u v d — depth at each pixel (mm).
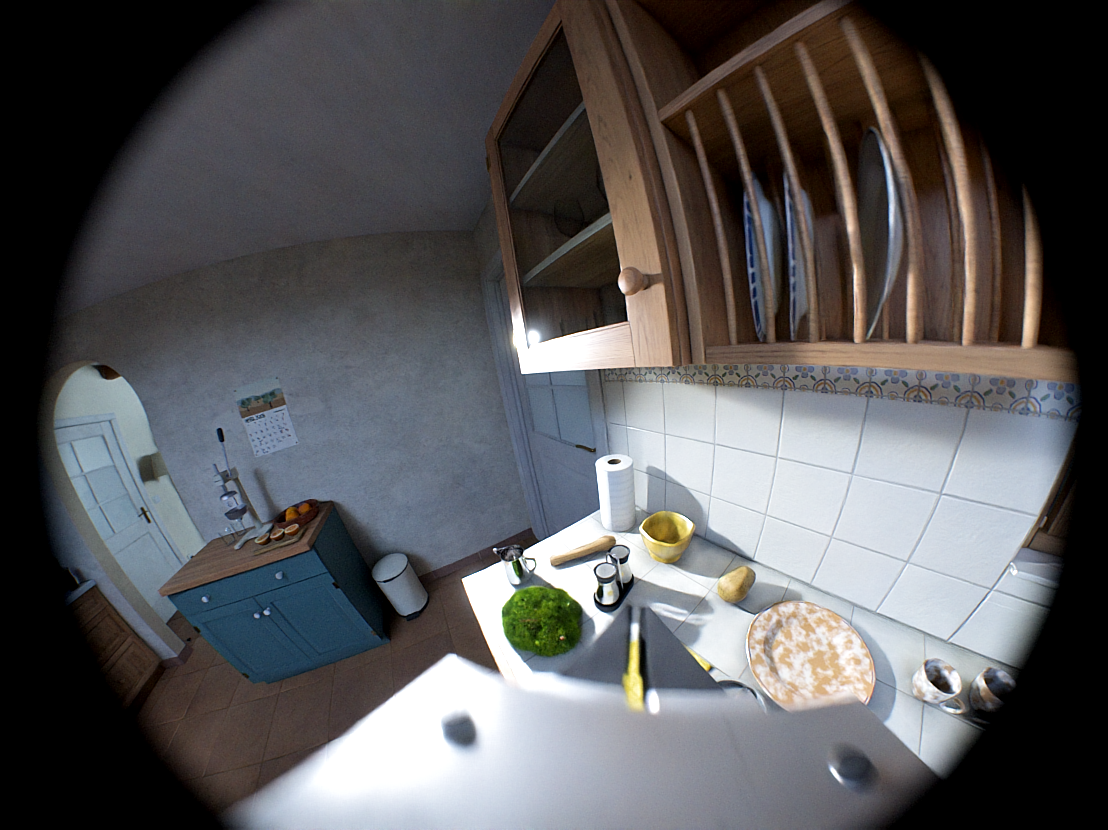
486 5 209
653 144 215
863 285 123
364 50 231
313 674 815
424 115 508
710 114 167
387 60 282
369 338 1246
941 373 158
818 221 237
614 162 231
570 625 430
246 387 880
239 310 789
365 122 449
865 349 134
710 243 266
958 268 92
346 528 1289
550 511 1851
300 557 802
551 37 187
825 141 148
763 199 194
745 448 480
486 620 491
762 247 184
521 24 271
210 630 508
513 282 541
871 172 110
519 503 1981
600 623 455
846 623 257
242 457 900
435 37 262
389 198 882
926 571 182
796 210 143
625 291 265
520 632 405
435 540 1638
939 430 171
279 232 741
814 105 113
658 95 184
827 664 222
